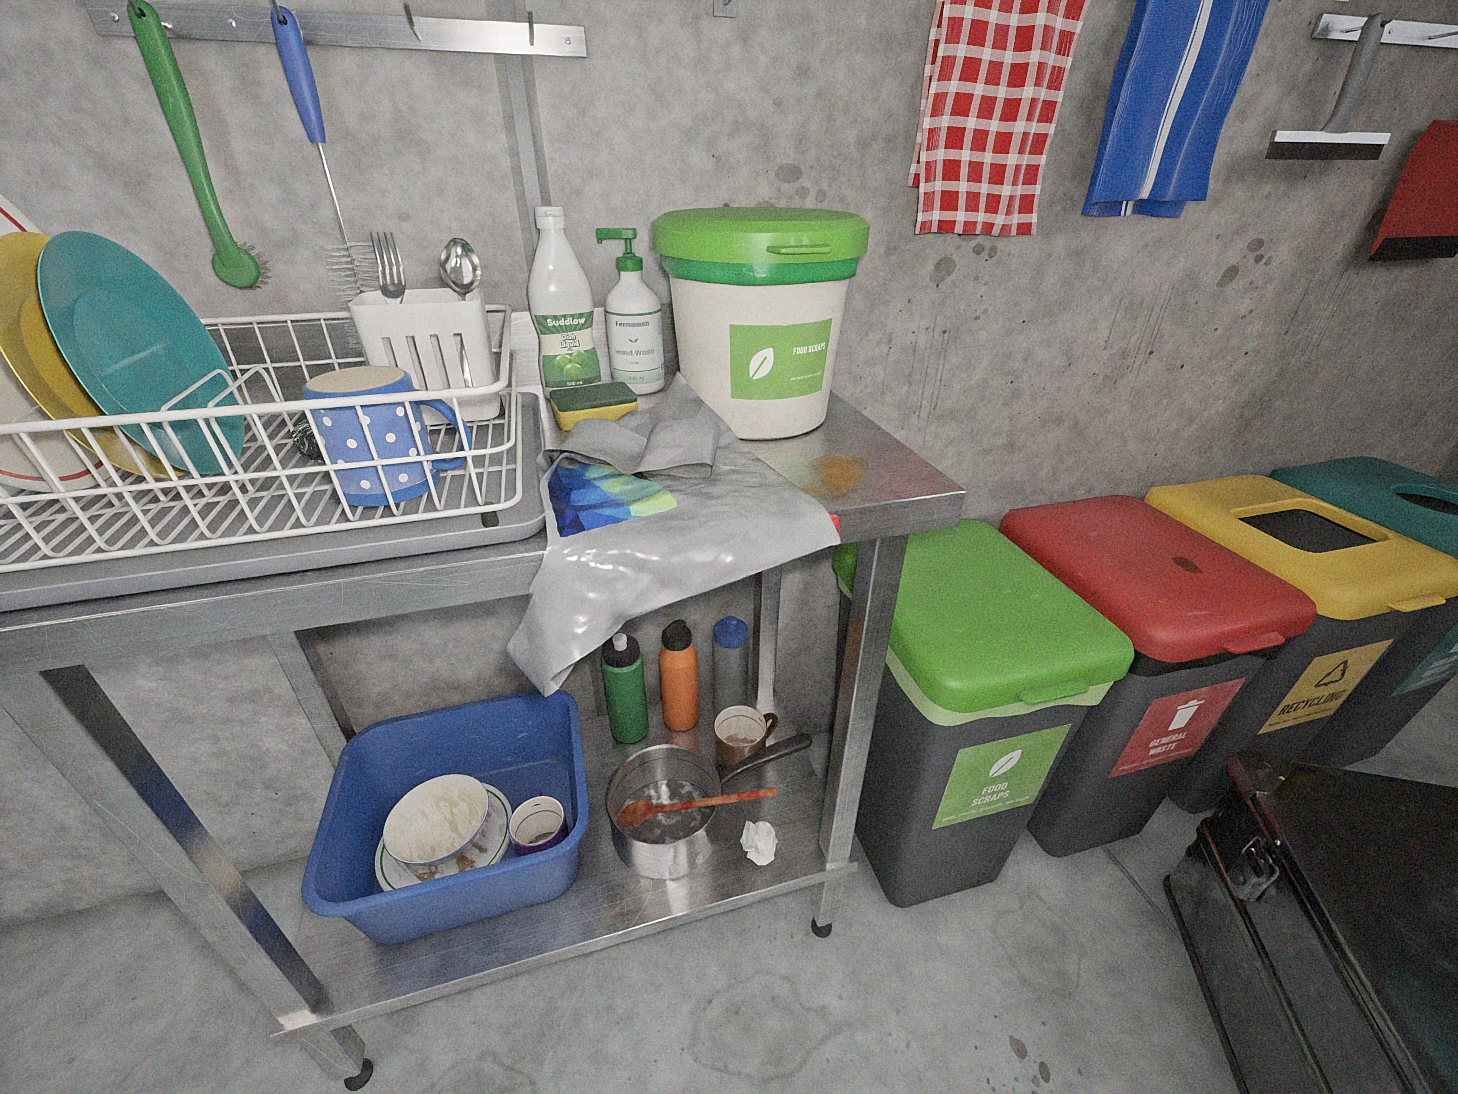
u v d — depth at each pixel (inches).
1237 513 45.50
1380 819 35.69
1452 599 43.18
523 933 34.20
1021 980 40.71
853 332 38.36
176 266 27.54
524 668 21.44
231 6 23.87
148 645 17.68
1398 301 50.55
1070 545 41.22
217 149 25.98
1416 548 41.14
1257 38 36.11
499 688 44.70
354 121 26.75
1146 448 50.99
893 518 23.20
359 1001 31.40
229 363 29.57
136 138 25.13
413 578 18.94
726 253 22.63
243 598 17.76
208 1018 38.65
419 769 41.24
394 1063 36.79
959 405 43.45
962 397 43.18
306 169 27.11
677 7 27.88
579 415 28.14
